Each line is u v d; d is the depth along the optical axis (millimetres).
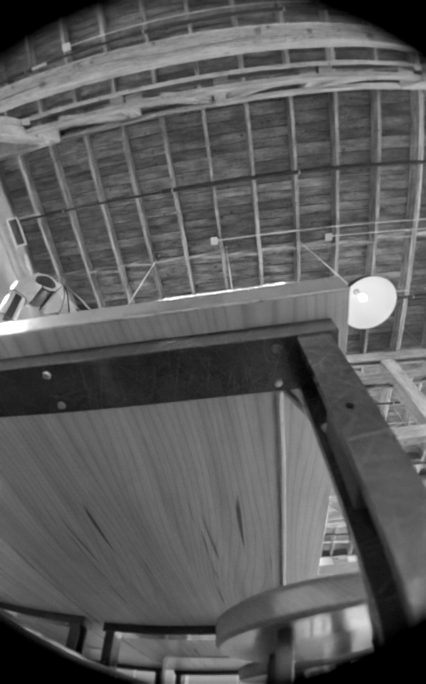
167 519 587
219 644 357
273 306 361
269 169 4608
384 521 158
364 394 249
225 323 373
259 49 2116
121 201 5058
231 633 331
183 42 2000
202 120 4153
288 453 485
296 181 4446
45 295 817
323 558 9938
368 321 2827
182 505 561
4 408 407
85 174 4880
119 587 781
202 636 933
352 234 4716
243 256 5332
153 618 920
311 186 4667
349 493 228
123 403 397
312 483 524
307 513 572
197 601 819
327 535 8762
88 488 543
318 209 4827
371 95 3887
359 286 2877
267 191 4773
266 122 4282
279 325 367
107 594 816
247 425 456
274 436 467
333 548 9592
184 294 5800
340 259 5188
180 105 4084
